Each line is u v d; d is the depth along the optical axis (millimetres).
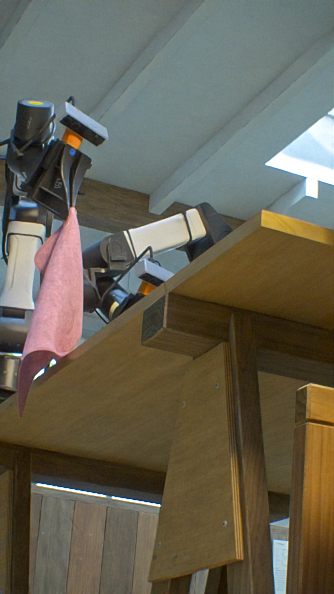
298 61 5128
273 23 4917
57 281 1728
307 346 1445
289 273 1317
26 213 2229
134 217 6394
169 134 5856
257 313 1432
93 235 7029
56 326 1688
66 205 1823
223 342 1384
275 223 1219
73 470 2137
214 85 5406
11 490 2053
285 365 1461
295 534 1030
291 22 4899
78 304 1769
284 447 1989
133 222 6383
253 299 1395
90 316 8275
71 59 5295
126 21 4990
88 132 1888
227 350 1380
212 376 1391
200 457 1374
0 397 1986
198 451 1383
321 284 1338
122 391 1768
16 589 1951
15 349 2077
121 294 2142
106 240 2175
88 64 5323
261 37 5020
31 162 1897
